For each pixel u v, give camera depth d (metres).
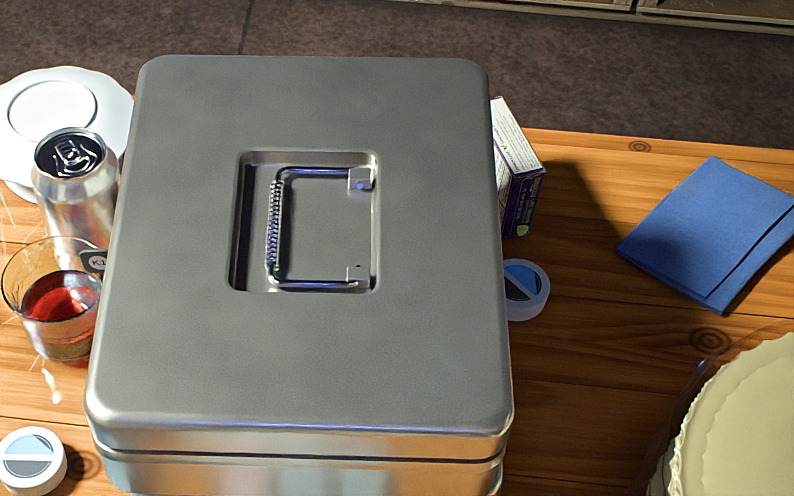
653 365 0.799
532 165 0.809
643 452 0.760
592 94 2.053
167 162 0.671
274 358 0.591
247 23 2.186
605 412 0.778
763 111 2.018
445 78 0.705
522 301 0.810
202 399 0.579
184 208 0.651
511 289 0.816
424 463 0.595
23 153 0.851
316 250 0.646
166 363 0.591
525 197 0.824
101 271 0.697
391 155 0.669
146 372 0.589
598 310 0.826
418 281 0.617
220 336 0.600
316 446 0.584
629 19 2.152
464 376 0.582
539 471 0.754
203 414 0.574
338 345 0.595
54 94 0.882
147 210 0.651
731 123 2.004
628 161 0.907
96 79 0.898
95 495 0.753
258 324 0.604
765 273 0.841
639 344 0.809
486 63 2.106
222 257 0.630
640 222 0.866
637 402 0.782
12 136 0.858
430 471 0.601
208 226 0.643
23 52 2.156
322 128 0.683
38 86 0.888
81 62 2.136
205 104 0.697
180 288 0.619
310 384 0.582
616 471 0.753
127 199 0.656
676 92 2.051
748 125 2.000
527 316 0.818
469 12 2.186
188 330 0.603
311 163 0.682
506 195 0.825
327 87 0.703
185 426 0.575
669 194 0.878
